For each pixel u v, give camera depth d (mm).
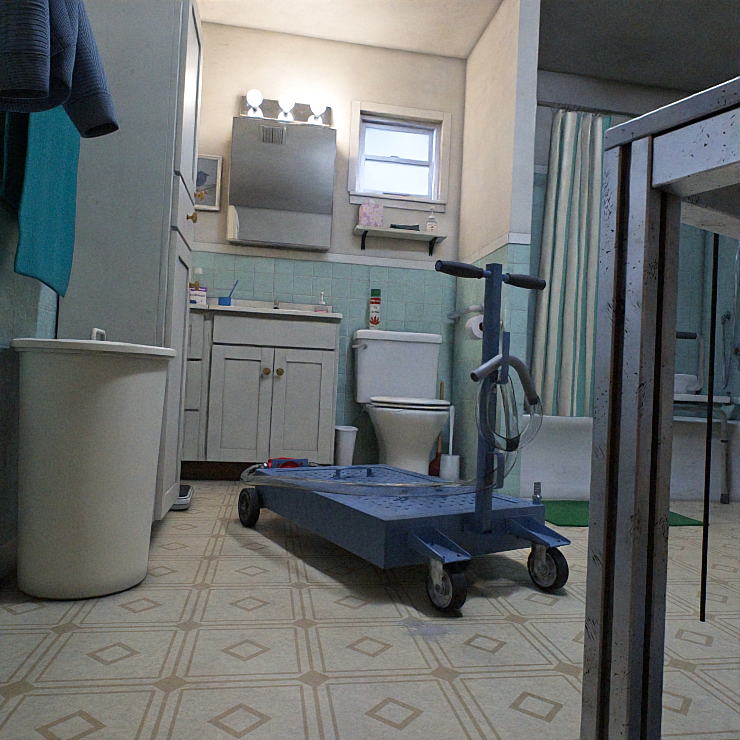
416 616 1294
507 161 2846
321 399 2859
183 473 2838
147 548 1432
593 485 447
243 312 2821
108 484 1307
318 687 974
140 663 1026
